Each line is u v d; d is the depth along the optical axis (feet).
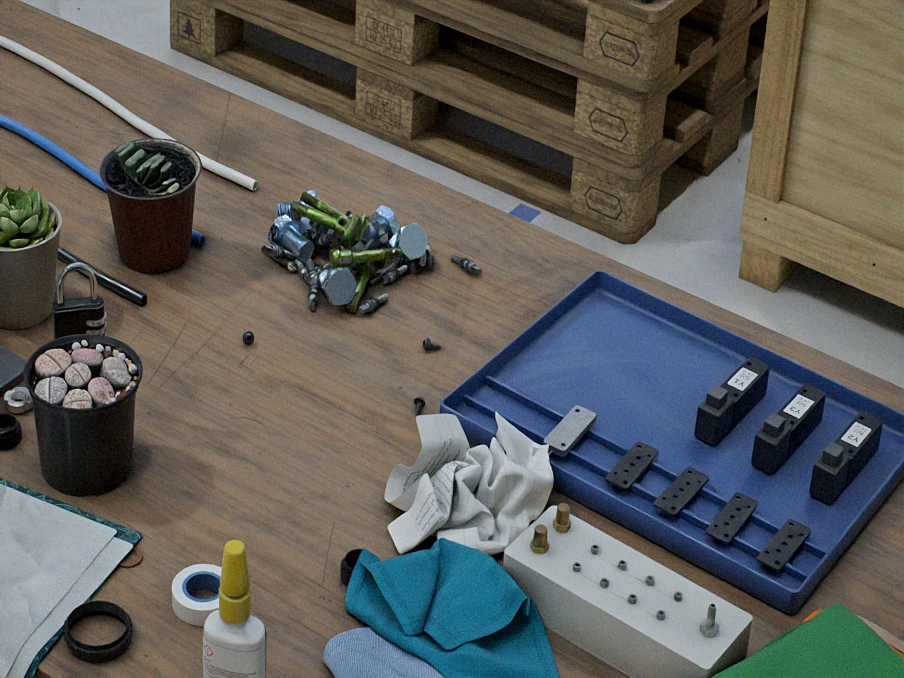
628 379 5.972
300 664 4.935
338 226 6.295
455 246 6.521
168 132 6.985
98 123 7.003
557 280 6.402
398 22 13.028
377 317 6.165
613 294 6.319
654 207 12.751
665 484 5.584
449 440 5.382
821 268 12.051
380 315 6.175
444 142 13.364
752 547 5.354
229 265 6.338
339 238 6.417
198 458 5.552
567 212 12.805
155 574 5.158
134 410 5.405
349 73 14.219
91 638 4.952
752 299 12.244
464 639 4.951
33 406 5.349
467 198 6.767
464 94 12.932
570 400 5.868
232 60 14.091
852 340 11.964
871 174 11.688
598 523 5.450
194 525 5.324
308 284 6.284
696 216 12.983
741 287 12.343
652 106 12.293
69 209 6.538
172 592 5.038
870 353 11.867
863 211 11.809
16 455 5.503
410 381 5.911
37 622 4.959
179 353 5.941
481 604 5.054
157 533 5.287
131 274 6.259
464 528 5.367
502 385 5.863
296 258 6.365
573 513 5.477
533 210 12.893
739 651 4.958
